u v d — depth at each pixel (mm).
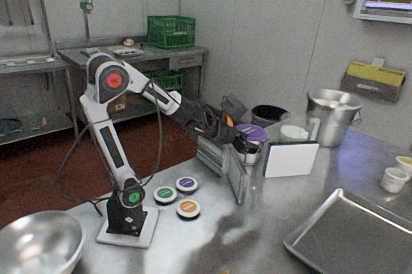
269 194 901
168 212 806
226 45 3050
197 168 1006
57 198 2054
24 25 2505
